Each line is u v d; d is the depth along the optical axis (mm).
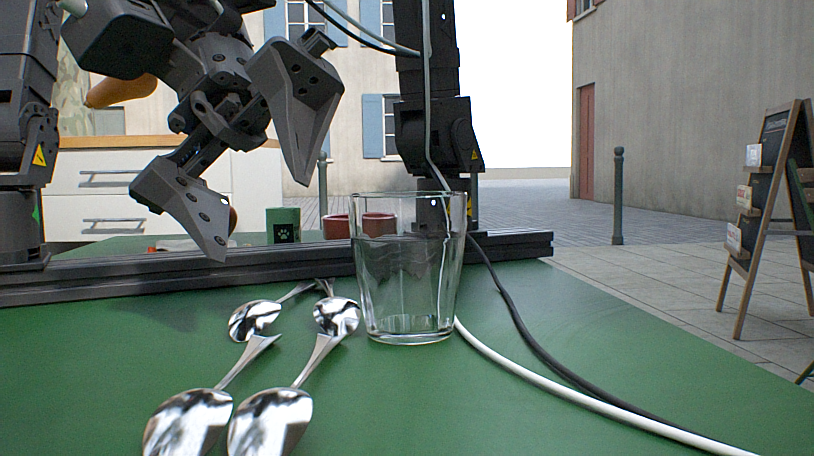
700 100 8748
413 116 684
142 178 405
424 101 630
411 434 268
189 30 436
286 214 736
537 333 421
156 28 377
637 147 10649
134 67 395
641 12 10377
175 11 423
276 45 368
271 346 402
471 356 374
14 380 347
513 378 335
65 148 2148
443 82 661
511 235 725
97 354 392
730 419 277
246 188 2282
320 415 290
